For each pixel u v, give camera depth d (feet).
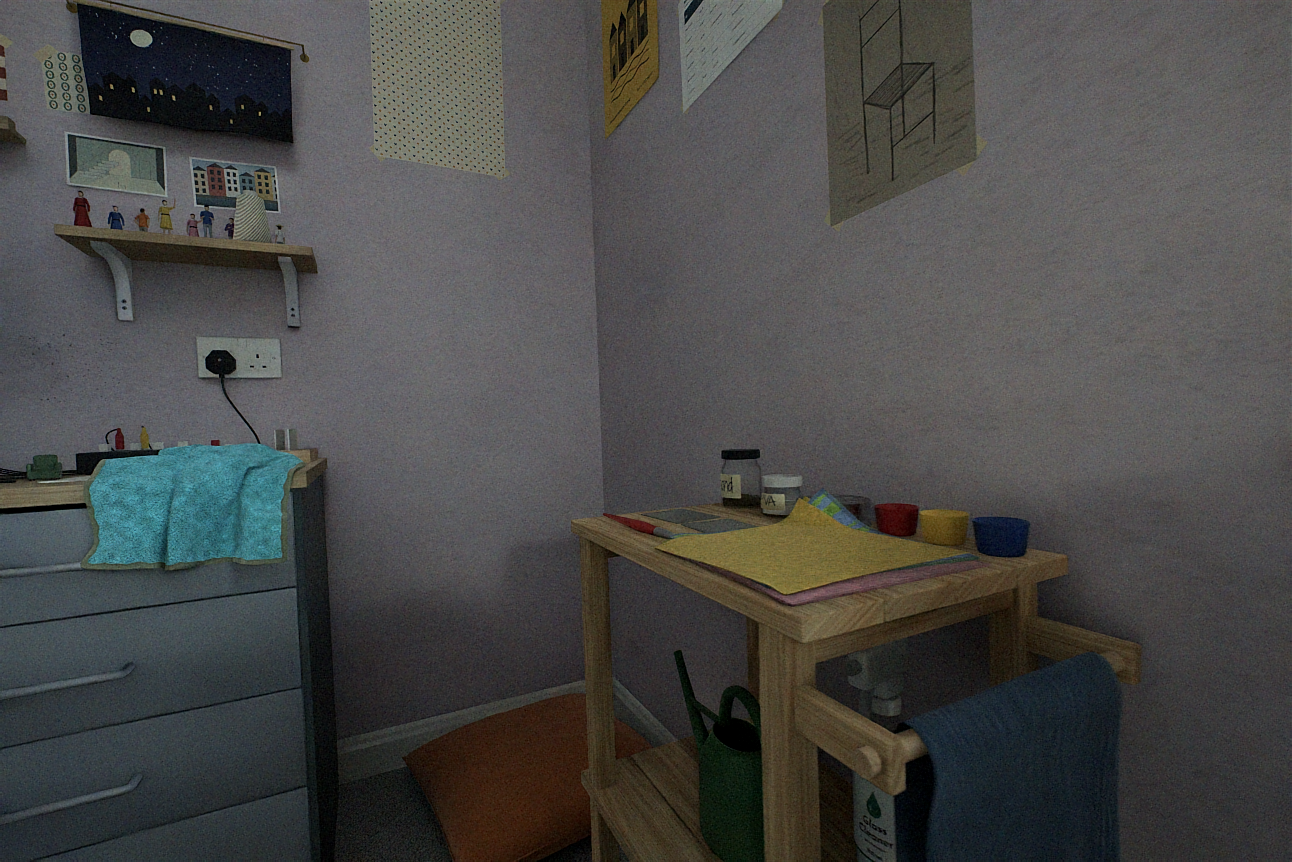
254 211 3.705
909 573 1.523
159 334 3.792
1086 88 1.656
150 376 3.774
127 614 2.460
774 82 2.866
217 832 2.610
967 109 1.975
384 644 4.420
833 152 2.532
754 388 3.127
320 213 4.196
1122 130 1.583
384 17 4.365
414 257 4.484
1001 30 1.863
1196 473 1.476
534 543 4.937
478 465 4.720
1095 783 1.397
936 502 2.156
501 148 4.771
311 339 4.180
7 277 3.468
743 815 2.033
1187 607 1.504
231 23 3.946
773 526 2.178
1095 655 1.475
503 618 4.826
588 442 5.148
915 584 1.455
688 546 1.881
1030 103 1.794
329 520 4.245
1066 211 1.717
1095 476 1.681
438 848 3.567
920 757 1.260
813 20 2.608
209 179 3.894
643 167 4.197
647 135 4.118
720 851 2.099
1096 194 1.646
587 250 5.123
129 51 3.593
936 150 2.087
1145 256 1.550
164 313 3.803
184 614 2.547
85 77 3.490
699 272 3.576
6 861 2.301
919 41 2.126
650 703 4.515
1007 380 1.898
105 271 3.668
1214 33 1.407
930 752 1.137
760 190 3.003
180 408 3.846
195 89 3.734
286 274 3.966
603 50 4.725
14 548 2.302
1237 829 1.436
